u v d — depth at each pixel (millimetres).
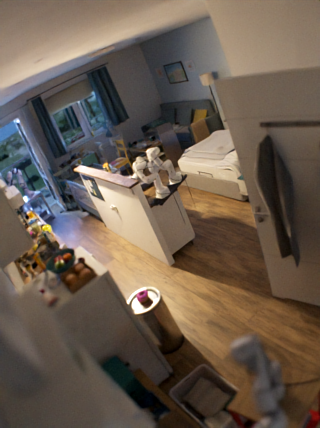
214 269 3702
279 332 2676
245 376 2429
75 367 613
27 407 545
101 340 2161
